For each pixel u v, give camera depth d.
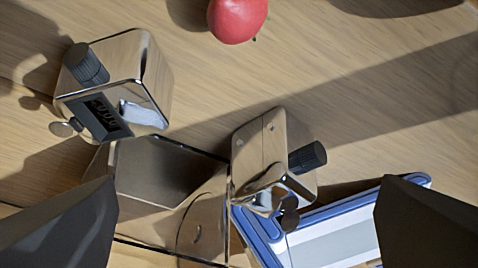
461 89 0.220
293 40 0.200
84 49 0.191
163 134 0.267
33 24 0.202
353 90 0.225
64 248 0.078
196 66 0.218
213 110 0.245
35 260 0.069
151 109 0.202
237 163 0.247
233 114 0.247
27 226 0.070
